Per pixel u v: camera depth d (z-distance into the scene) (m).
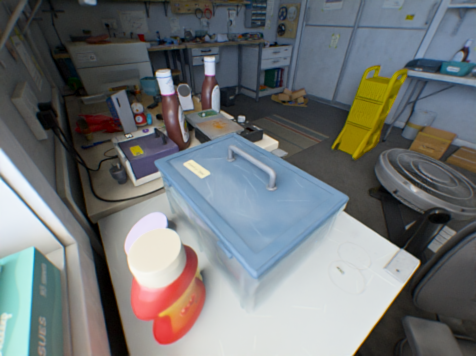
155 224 0.385
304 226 0.274
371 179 1.826
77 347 0.227
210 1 2.623
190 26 2.828
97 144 0.736
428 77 1.842
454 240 0.477
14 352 0.173
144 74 1.217
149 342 0.291
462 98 2.145
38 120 0.432
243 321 0.311
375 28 2.564
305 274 0.367
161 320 0.245
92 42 1.058
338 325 0.306
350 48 2.866
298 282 0.356
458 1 1.943
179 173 0.369
